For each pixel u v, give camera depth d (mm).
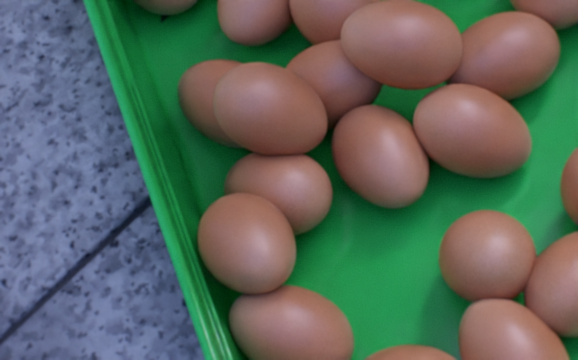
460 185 638
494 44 624
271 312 579
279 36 703
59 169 696
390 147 611
